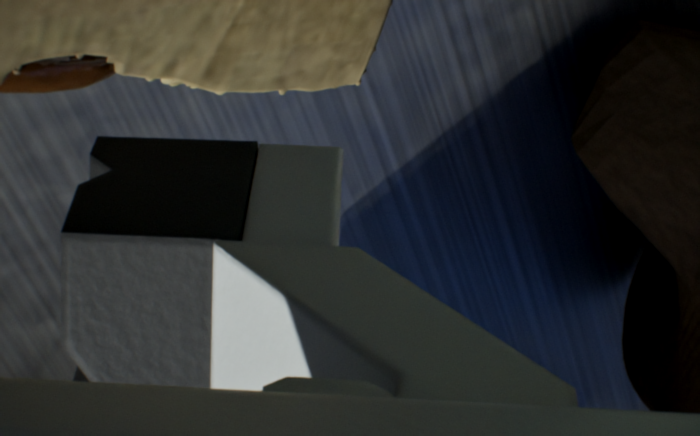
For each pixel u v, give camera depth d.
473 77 0.267
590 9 0.270
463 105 0.269
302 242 0.104
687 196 0.261
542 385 0.088
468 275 0.293
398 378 0.088
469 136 0.274
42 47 0.189
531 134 0.280
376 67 0.257
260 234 0.104
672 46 0.265
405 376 0.088
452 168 0.276
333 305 0.095
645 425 0.070
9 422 0.067
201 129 0.248
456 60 0.263
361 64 0.222
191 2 0.198
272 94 0.250
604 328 0.319
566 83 0.277
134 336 0.106
